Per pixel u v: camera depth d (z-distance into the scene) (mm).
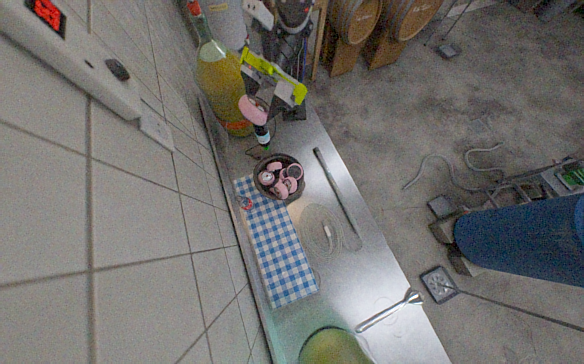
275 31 257
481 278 1309
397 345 510
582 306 1226
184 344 205
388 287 559
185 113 523
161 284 205
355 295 555
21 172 122
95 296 138
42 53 157
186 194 346
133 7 429
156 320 181
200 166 481
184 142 433
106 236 164
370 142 1719
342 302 550
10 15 132
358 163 1649
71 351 113
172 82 510
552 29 2183
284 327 533
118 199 191
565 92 1852
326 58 2019
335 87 1959
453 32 2205
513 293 1270
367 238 610
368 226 623
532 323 1206
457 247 1386
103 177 183
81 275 134
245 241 570
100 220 164
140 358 152
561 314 1216
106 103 217
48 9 158
